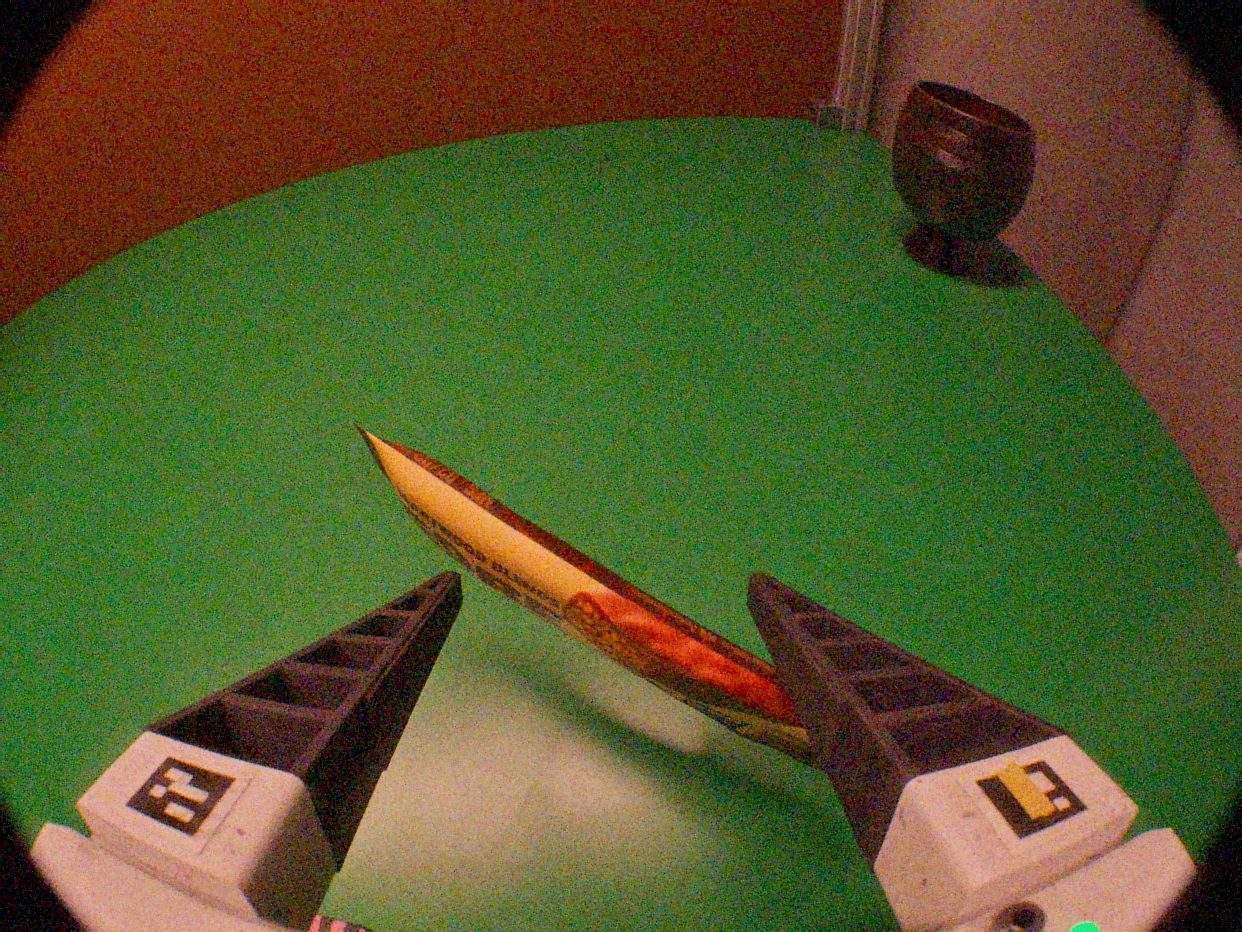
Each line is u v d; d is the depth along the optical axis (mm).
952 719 81
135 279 510
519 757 227
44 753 185
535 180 551
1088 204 917
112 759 199
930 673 95
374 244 485
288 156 584
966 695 86
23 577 261
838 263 453
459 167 586
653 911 185
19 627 236
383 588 277
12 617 239
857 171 588
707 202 515
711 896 188
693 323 398
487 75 583
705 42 597
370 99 564
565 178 552
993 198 357
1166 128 717
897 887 59
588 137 630
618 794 218
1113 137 766
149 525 296
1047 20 566
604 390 358
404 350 387
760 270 442
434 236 485
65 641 238
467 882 191
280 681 92
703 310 408
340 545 292
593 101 641
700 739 232
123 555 281
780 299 418
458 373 371
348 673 94
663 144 613
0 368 445
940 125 343
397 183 571
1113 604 254
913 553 285
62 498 309
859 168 595
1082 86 673
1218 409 911
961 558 281
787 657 120
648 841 205
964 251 447
